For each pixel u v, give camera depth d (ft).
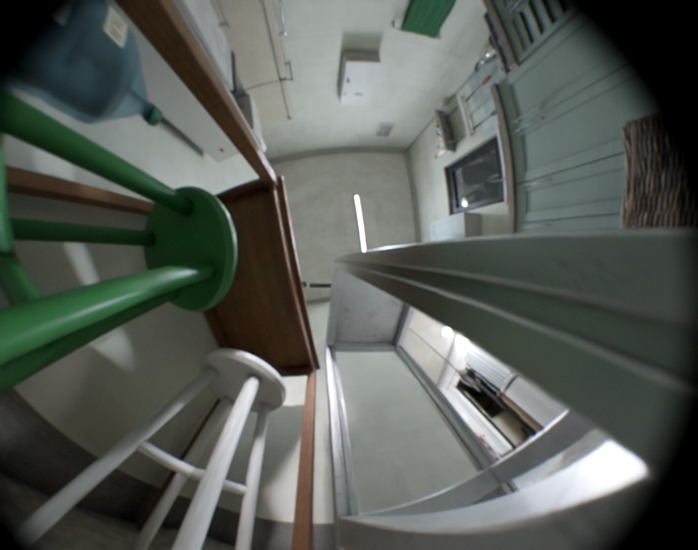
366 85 2.155
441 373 11.828
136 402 0.687
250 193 1.465
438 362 11.272
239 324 2.060
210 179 2.067
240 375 1.024
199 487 0.244
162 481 0.529
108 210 0.583
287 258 1.592
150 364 0.948
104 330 0.322
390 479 0.996
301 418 2.107
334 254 8.051
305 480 0.726
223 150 1.750
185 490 0.651
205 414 1.421
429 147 4.268
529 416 1.341
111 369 0.575
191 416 1.206
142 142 0.690
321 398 2.499
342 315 1.898
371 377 2.792
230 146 1.719
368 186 6.733
